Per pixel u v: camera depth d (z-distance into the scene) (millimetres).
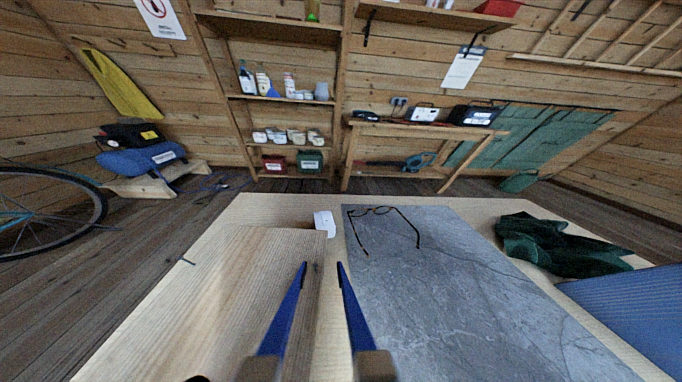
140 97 1189
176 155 1385
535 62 1175
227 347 113
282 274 162
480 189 1842
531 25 1024
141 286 722
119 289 705
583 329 232
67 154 1035
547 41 1087
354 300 107
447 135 1166
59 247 827
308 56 1097
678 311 191
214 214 1169
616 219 1482
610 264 276
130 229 998
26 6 873
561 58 1134
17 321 592
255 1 904
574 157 1911
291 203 456
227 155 1691
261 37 1005
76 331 579
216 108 1330
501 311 245
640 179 1557
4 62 820
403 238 364
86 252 845
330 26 800
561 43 1098
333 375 178
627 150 1631
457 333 217
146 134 1175
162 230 1008
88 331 581
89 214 1084
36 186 927
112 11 911
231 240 194
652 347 206
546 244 340
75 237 873
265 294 145
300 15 951
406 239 362
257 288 149
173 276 259
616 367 198
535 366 194
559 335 223
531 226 388
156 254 862
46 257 807
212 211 1196
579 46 1114
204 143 1573
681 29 1067
